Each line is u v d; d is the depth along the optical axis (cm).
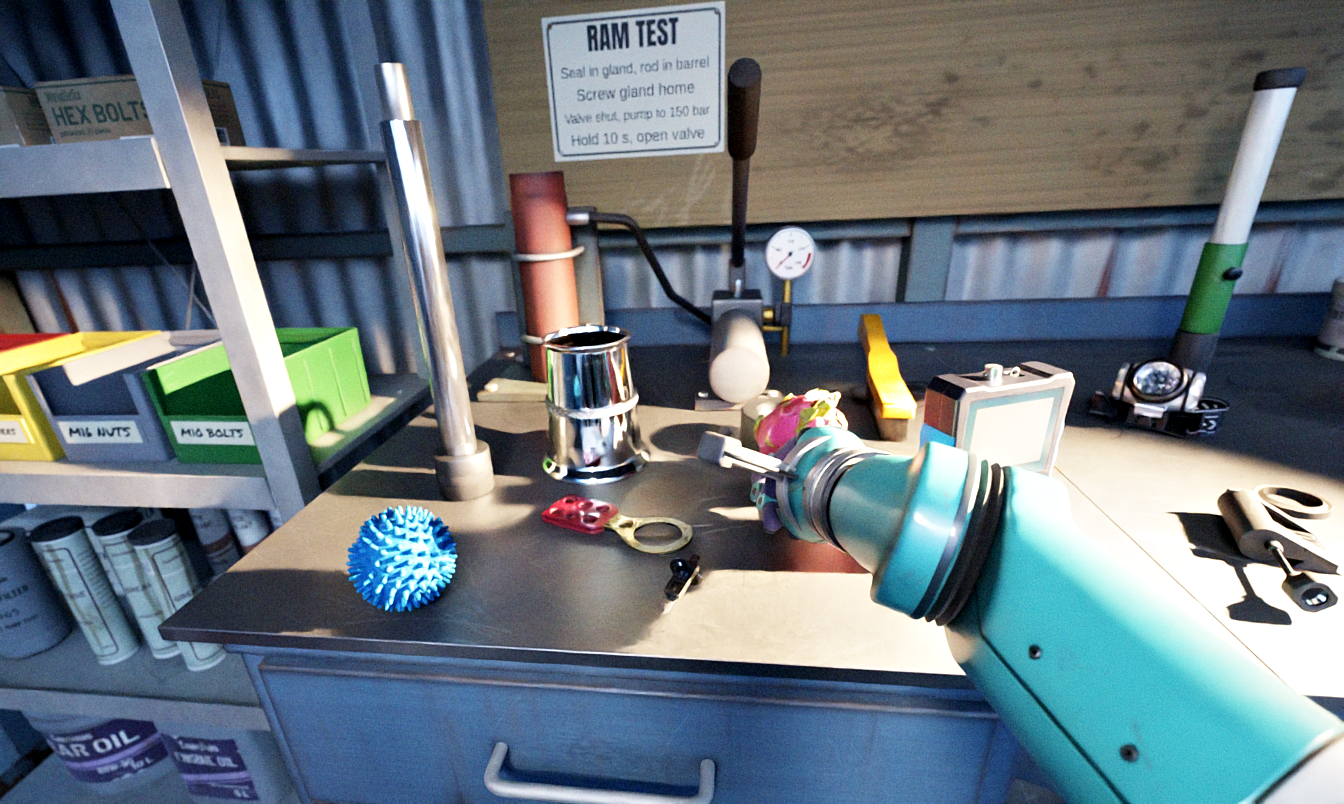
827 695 40.1
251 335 62.9
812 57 79.3
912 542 24.0
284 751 51.4
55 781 120.6
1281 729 13.9
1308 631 35.6
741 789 43.6
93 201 109.4
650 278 101.8
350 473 61.8
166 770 120.7
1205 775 13.8
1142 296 87.6
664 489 55.3
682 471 58.4
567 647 37.6
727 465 37.1
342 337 85.6
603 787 45.5
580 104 85.1
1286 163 77.2
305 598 43.4
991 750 39.2
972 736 38.9
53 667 97.2
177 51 54.1
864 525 28.7
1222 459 55.1
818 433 38.9
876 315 78.9
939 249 89.7
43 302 120.2
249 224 108.7
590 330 59.9
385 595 39.1
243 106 100.4
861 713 39.3
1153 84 75.7
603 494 55.1
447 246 99.9
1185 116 76.6
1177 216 84.6
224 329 63.0
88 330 121.3
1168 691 15.4
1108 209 85.4
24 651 98.5
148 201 109.0
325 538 50.7
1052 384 38.3
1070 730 16.8
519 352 100.5
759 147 84.3
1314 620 36.4
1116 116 77.6
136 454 76.7
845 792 42.4
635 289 104.4
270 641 40.5
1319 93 74.0
